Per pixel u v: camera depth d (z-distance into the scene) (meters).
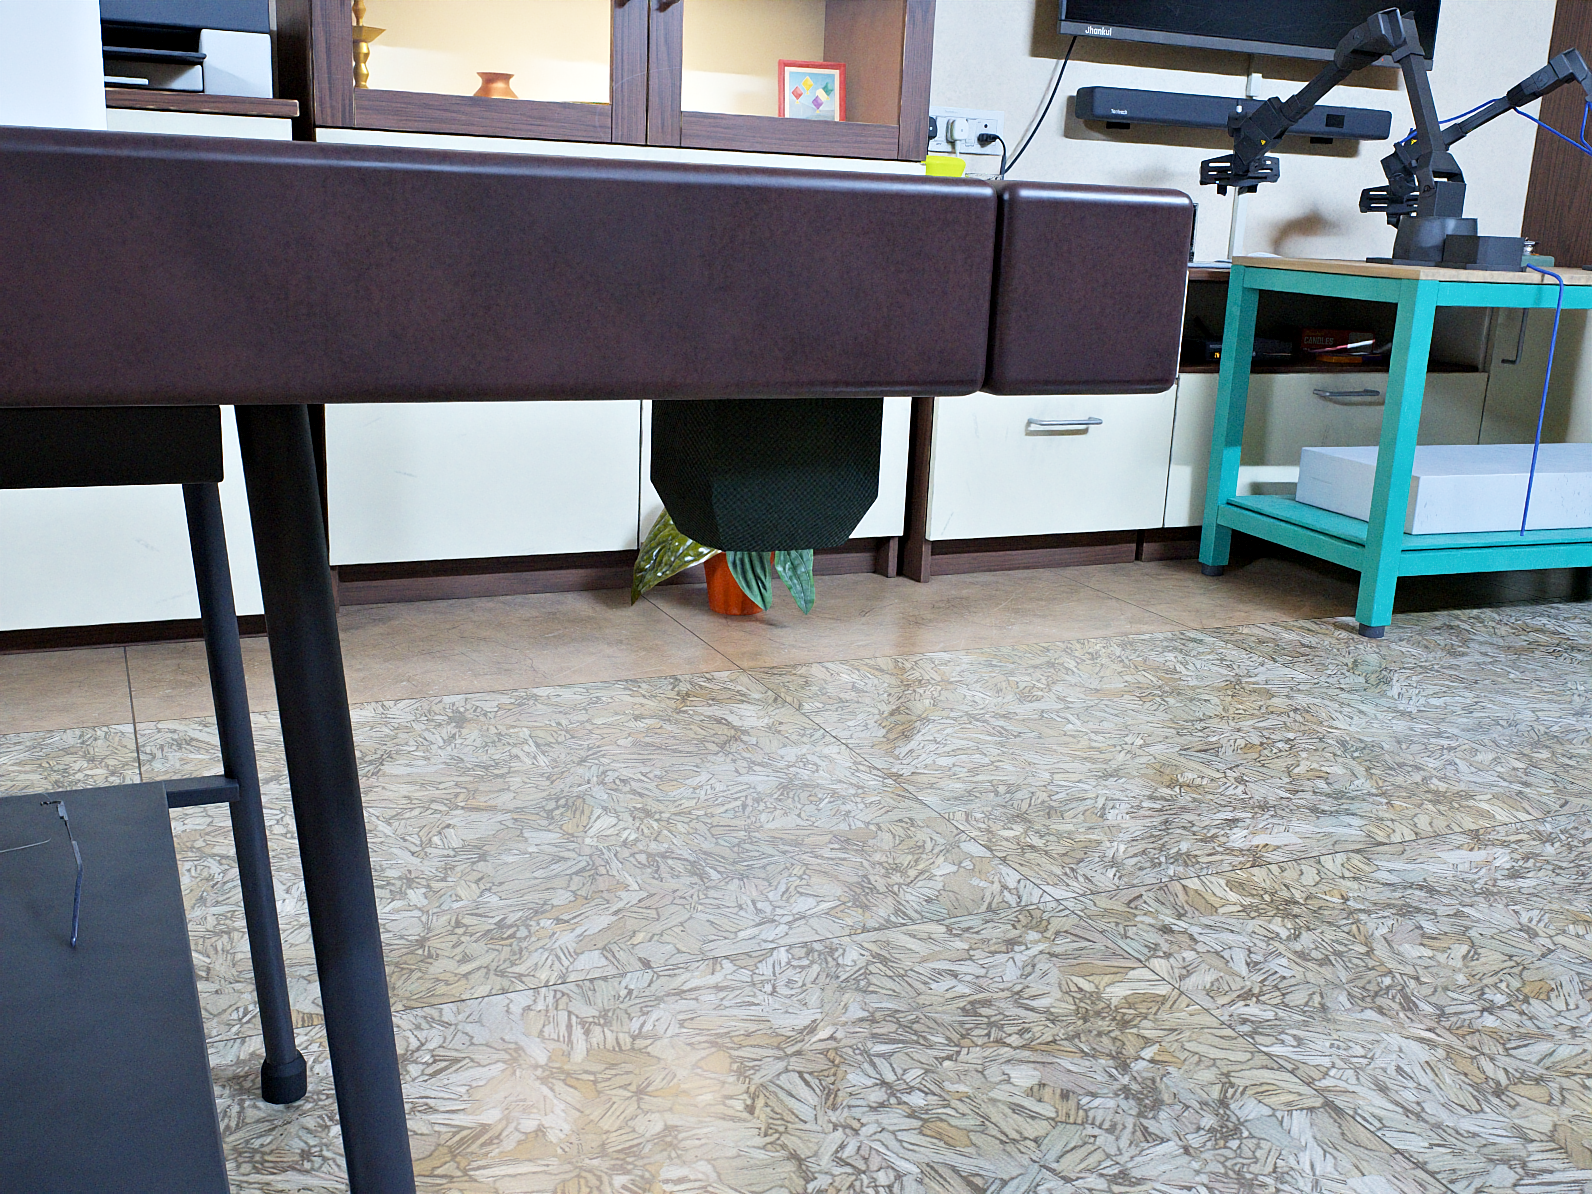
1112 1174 1.083
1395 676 2.325
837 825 1.673
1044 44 3.096
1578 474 2.714
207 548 0.971
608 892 1.488
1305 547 2.669
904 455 2.734
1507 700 2.230
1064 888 1.541
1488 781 1.896
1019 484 2.788
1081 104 3.101
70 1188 0.595
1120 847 1.648
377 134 2.247
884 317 0.364
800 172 0.349
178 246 0.298
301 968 1.318
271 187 0.302
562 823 1.646
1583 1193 1.085
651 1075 1.180
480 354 0.327
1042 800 1.770
